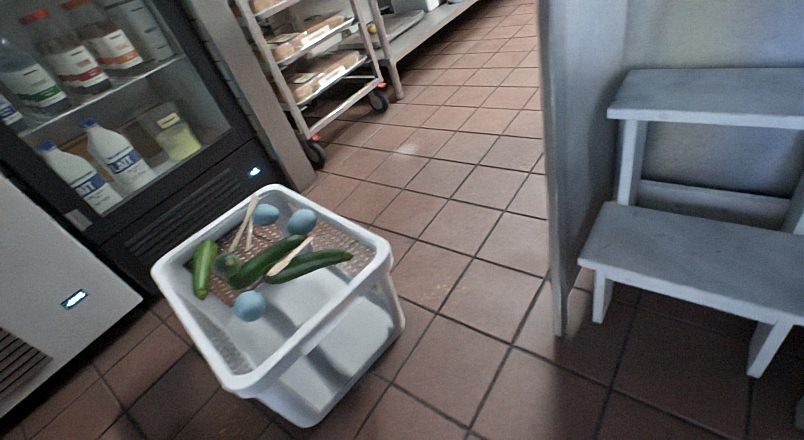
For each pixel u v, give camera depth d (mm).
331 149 1808
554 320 808
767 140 698
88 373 1141
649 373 736
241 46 1268
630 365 756
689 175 817
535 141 1409
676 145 793
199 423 917
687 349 749
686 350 748
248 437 858
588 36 545
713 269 621
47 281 1034
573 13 478
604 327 826
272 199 1136
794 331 723
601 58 622
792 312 542
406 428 781
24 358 1025
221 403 941
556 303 765
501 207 1194
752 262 613
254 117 1376
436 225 1214
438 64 2259
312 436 820
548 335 846
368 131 1845
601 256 697
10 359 1003
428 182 1399
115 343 1206
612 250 701
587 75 580
